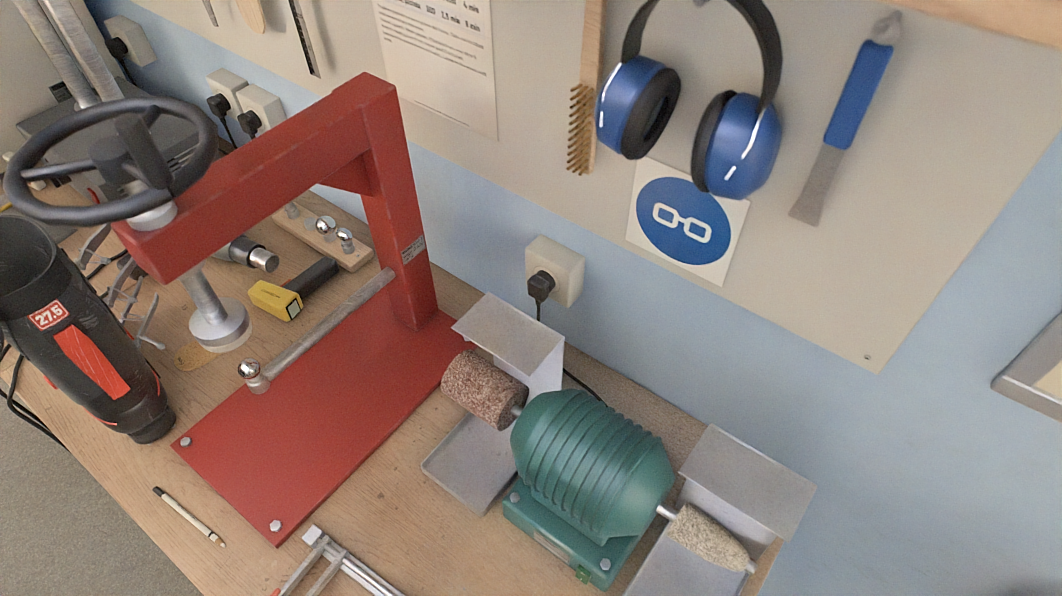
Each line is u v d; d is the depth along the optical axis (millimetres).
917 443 778
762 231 703
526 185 908
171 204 650
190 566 894
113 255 1283
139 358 958
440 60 849
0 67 1335
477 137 908
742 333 846
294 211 1306
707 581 872
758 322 815
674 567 884
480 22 762
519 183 915
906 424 770
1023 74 467
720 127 552
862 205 610
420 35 842
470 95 856
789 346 808
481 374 855
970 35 472
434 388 1068
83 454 1005
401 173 897
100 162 581
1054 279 558
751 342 847
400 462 991
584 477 740
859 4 504
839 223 638
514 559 896
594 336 1075
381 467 986
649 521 769
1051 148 498
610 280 950
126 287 1228
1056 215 525
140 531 1832
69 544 1810
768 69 513
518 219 997
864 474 874
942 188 554
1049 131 479
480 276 1186
